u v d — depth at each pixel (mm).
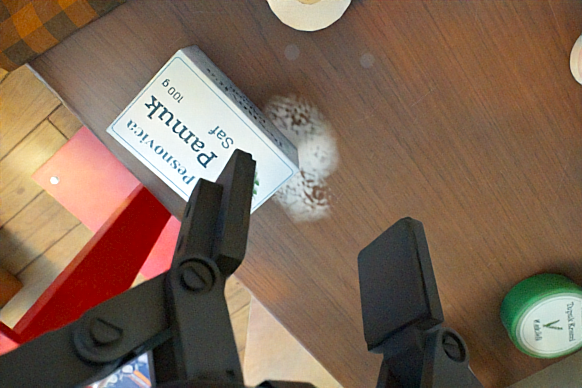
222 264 105
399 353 131
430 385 113
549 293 360
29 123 1138
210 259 102
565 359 424
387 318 139
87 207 1223
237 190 116
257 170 289
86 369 84
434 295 130
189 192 295
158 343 103
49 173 1181
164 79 265
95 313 87
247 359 786
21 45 291
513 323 373
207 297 96
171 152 283
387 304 141
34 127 1142
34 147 1164
